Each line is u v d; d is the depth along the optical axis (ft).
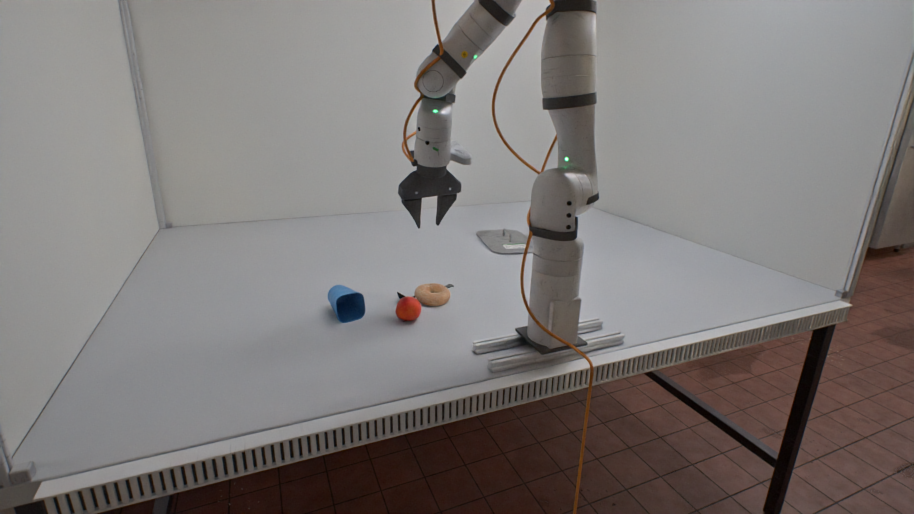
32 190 2.531
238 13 5.201
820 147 4.141
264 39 5.368
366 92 5.963
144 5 4.870
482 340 3.028
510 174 7.108
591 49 2.515
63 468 2.028
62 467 2.033
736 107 4.821
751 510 4.934
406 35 5.950
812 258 4.293
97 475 2.009
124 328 3.208
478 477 5.270
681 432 6.060
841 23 3.905
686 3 5.240
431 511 4.828
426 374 2.766
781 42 4.355
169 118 5.238
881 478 5.399
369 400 2.521
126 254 4.087
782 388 7.043
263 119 5.602
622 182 6.443
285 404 2.473
